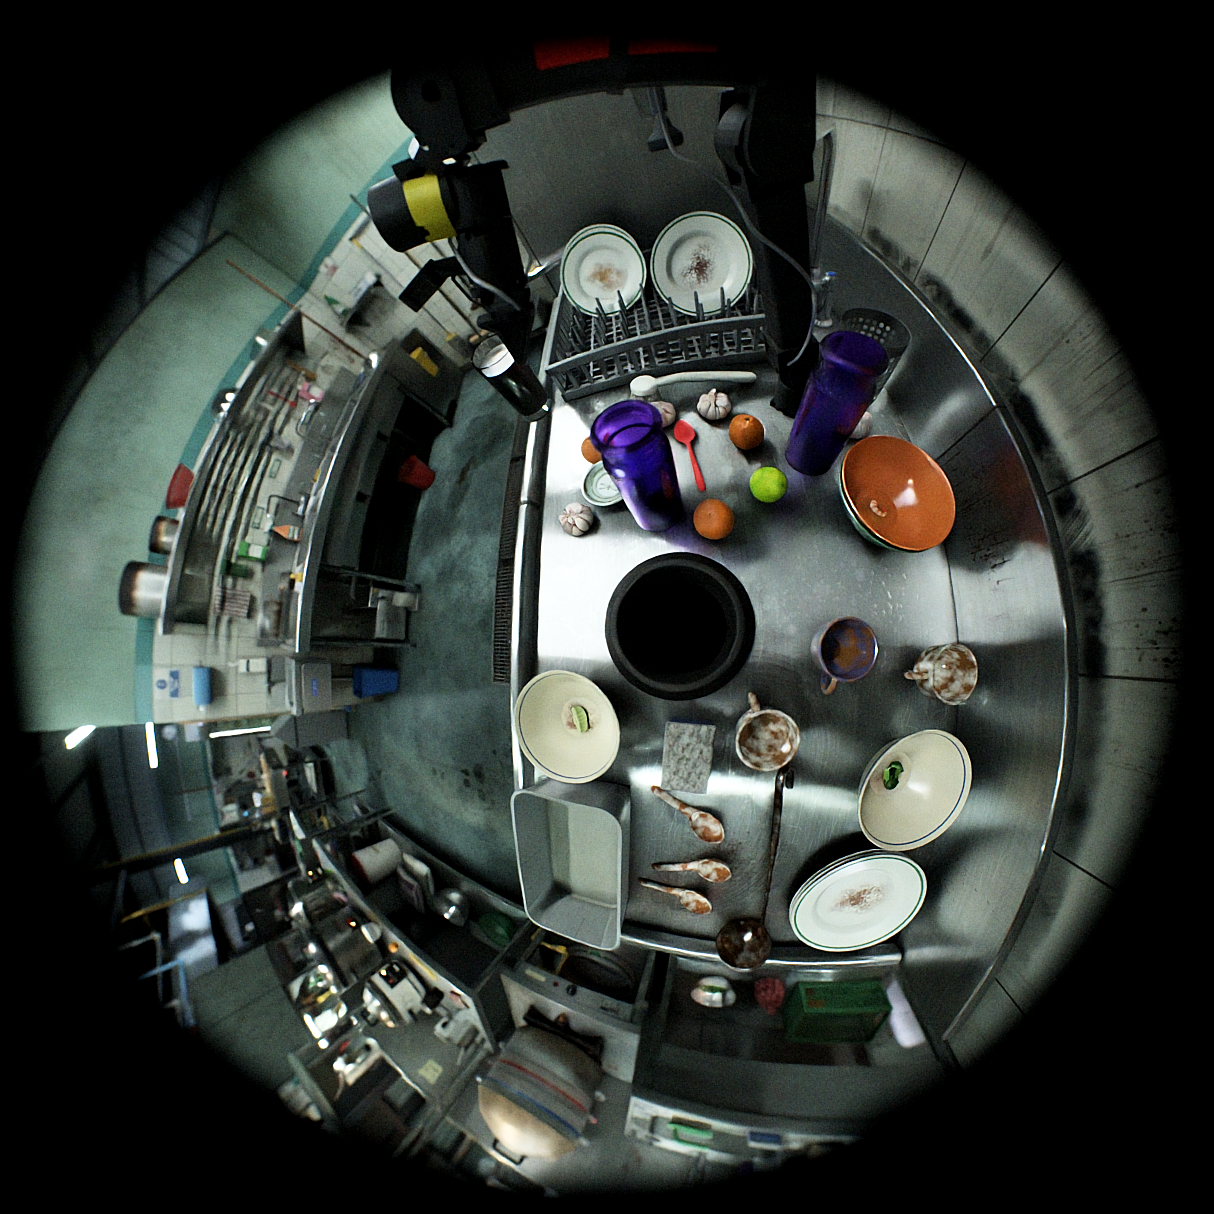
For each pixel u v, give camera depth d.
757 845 0.303
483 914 1.245
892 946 0.161
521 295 0.163
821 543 0.322
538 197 0.279
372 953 0.724
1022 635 0.127
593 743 0.398
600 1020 0.513
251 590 1.113
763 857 0.295
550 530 0.489
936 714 0.229
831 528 0.317
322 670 1.363
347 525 1.351
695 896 0.314
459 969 0.958
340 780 2.507
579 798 0.334
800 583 0.331
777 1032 0.493
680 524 0.403
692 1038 0.572
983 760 0.156
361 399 1.251
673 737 0.340
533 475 0.487
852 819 0.256
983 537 0.172
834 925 0.213
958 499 0.201
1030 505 0.104
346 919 0.795
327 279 0.877
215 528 0.861
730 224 0.227
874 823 0.215
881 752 0.221
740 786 0.329
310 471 1.410
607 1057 0.448
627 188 0.263
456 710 1.685
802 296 0.157
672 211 0.311
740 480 0.373
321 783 2.400
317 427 1.380
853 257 0.183
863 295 0.215
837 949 0.189
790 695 0.321
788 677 0.325
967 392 0.136
